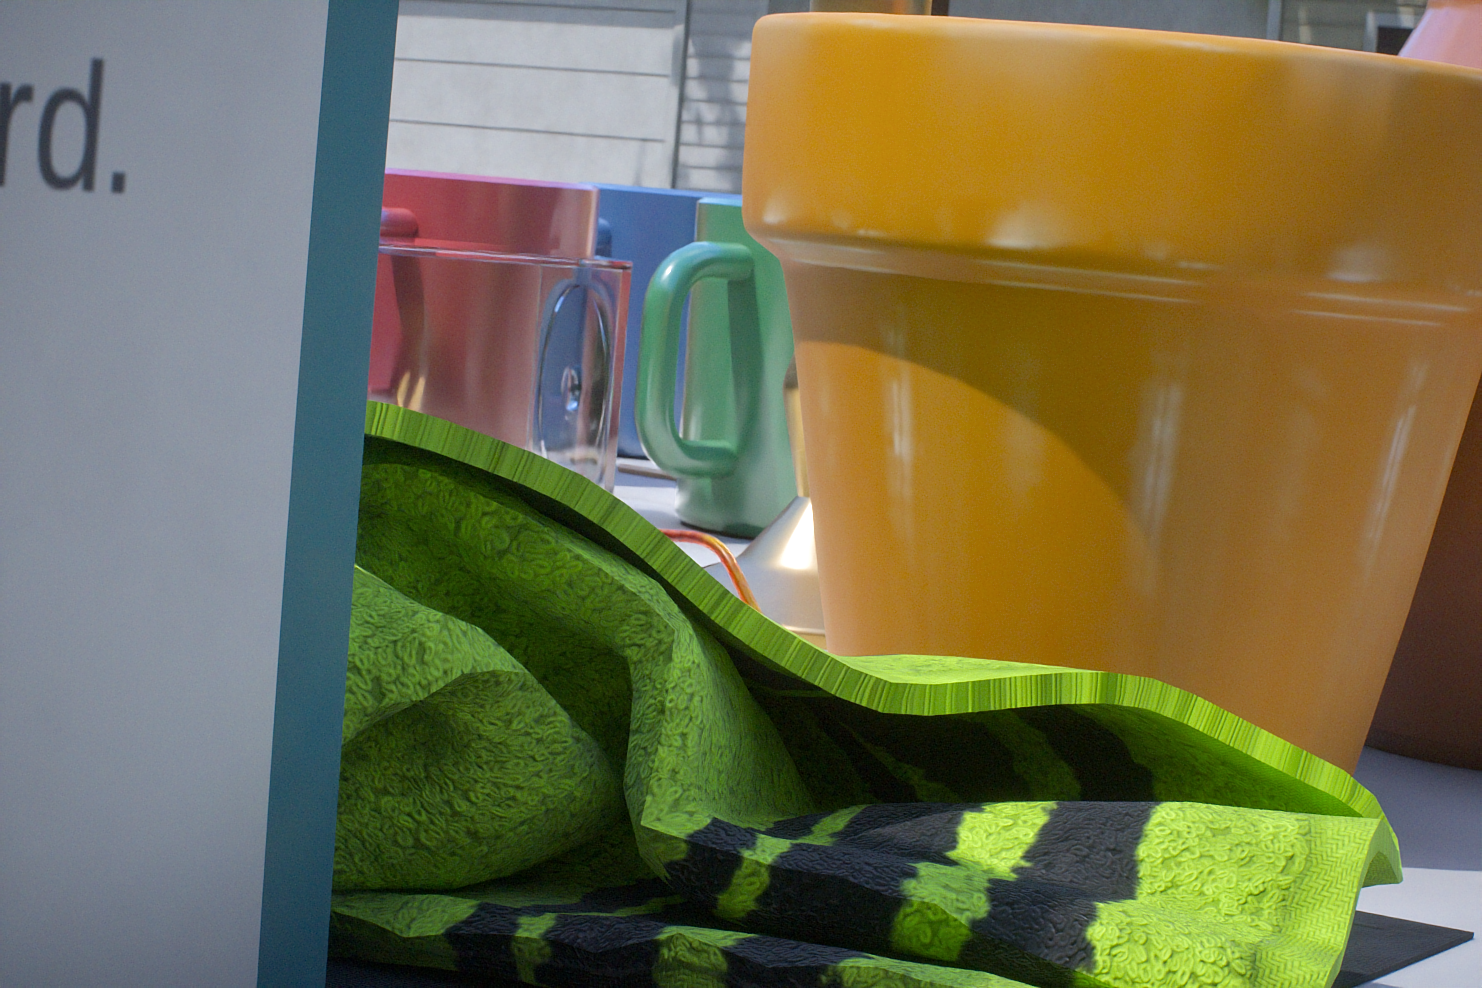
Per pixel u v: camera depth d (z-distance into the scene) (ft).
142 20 1.084
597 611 1.384
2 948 1.081
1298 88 1.720
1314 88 1.722
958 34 1.751
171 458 1.122
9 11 1.035
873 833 1.429
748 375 3.204
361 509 1.430
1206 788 1.526
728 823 1.363
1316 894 1.372
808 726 1.684
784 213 1.853
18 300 1.054
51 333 1.068
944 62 1.756
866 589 1.881
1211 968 1.319
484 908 1.373
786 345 3.187
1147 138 1.720
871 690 1.419
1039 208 1.737
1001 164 1.743
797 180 1.838
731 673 1.443
